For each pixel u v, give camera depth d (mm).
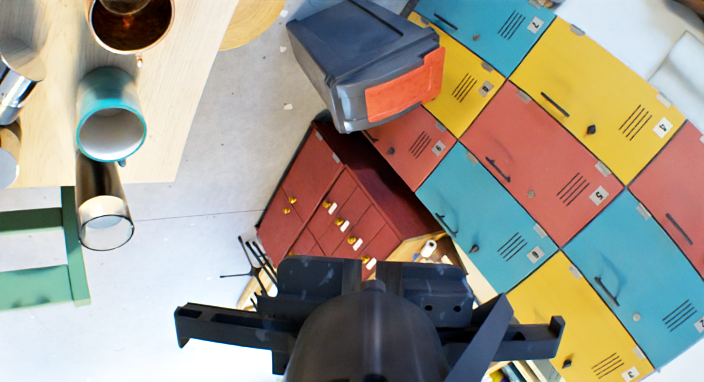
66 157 400
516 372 1326
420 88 1169
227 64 1240
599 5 1166
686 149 776
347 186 1599
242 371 5035
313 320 119
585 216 1011
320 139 1680
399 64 1036
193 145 1437
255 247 2386
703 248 744
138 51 287
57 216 552
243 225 2106
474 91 1259
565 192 1055
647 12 1030
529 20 1084
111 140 373
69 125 372
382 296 123
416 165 1460
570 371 1033
